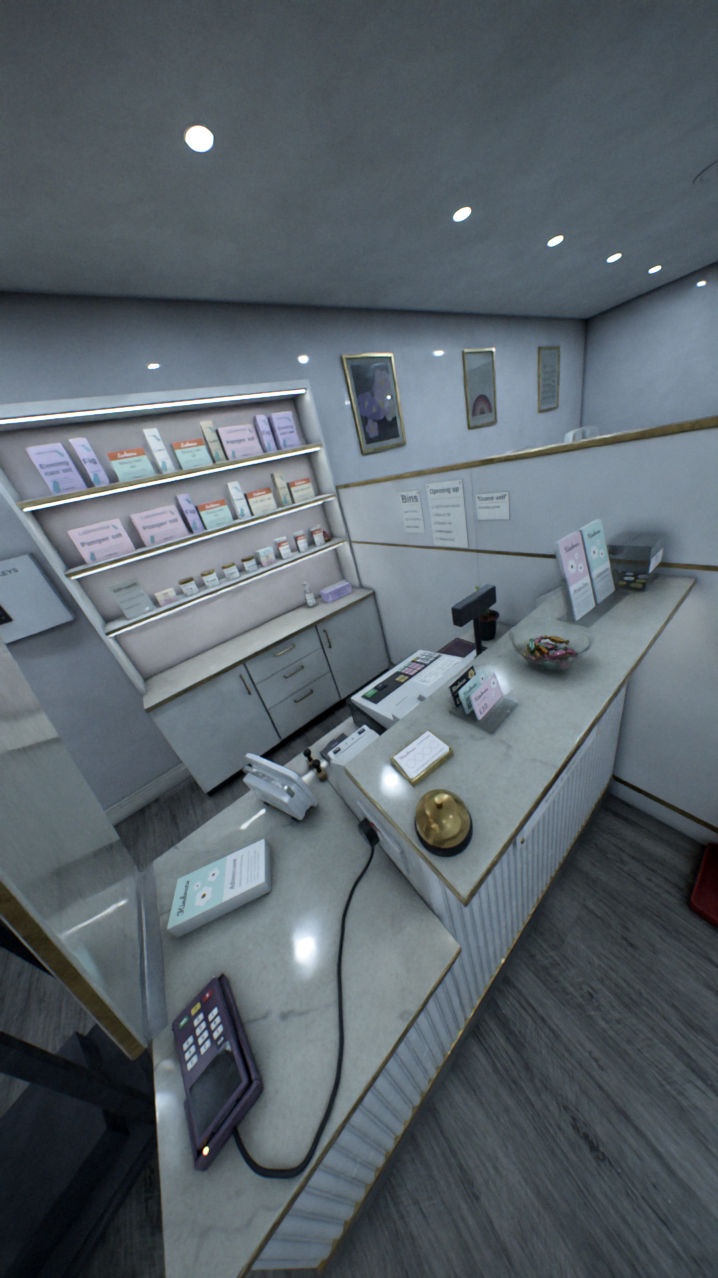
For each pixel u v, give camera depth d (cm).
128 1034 52.7
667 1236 67.3
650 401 369.7
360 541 214.3
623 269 261.0
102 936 54.4
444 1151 80.8
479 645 89.9
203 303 164.0
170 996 61.1
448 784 52.1
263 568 196.7
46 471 133.9
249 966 62.3
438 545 160.8
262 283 161.7
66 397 142.6
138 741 190.9
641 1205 70.5
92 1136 75.5
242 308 174.4
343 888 70.3
